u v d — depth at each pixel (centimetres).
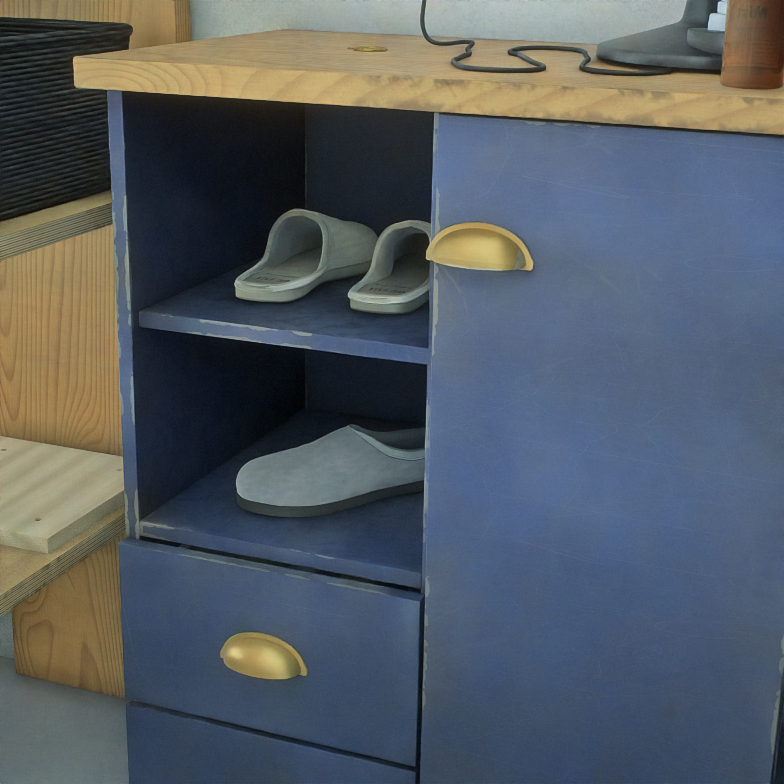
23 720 212.4
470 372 136.5
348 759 154.7
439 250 132.2
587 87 123.3
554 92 124.4
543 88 124.7
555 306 131.5
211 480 170.5
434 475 141.1
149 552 156.7
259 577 152.3
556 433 135.0
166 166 154.1
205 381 168.9
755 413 127.4
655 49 138.7
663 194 124.9
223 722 160.7
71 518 181.0
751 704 135.5
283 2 182.8
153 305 154.8
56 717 213.4
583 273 129.6
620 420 132.3
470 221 132.2
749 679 134.8
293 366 191.6
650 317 128.5
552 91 124.4
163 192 154.2
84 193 177.1
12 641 229.1
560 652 141.4
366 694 151.4
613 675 140.0
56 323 203.6
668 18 165.9
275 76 133.7
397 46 160.1
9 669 226.7
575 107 124.1
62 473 195.6
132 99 146.1
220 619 155.7
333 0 180.2
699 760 139.2
